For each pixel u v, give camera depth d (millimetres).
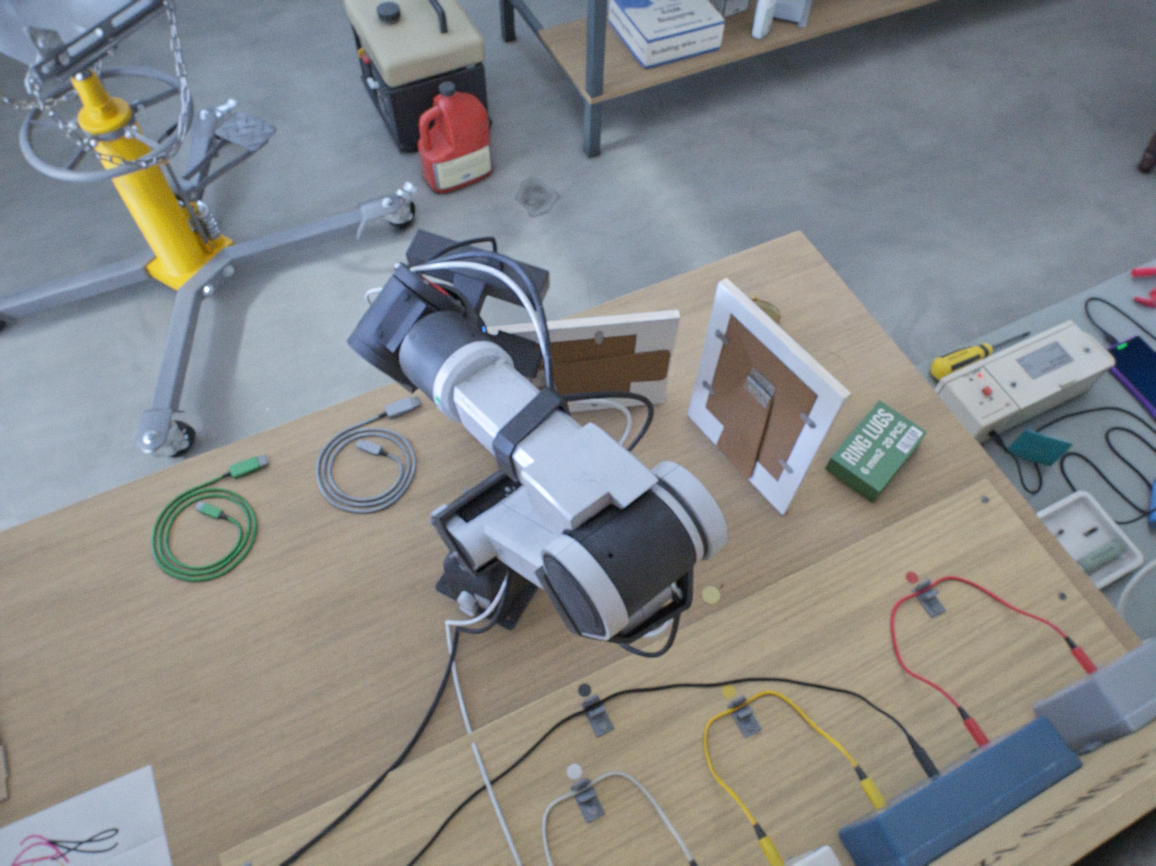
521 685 797
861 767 754
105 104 1651
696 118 2499
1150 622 945
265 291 2126
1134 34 2777
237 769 753
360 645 814
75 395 1955
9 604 826
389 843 714
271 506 888
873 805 691
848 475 901
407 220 2217
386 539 871
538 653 814
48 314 2075
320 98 2513
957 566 856
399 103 2238
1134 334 1159
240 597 836
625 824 726
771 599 834
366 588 844
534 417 512
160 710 778
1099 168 2430
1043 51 2713
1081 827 467
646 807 733
